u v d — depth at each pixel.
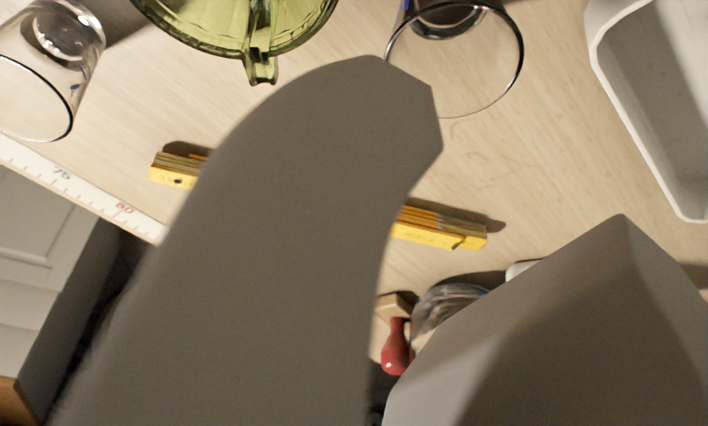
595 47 0.194
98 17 0.237
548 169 0.295
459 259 0.388
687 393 0.055
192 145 0.306
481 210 0.334
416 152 0.058
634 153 0.278
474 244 0.342
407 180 0.052
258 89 0.265
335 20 0.227
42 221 1.433
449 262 0.393
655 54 0.223
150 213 0.374
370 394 3.471
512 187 0.311
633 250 0.075
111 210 0.374
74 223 1.473
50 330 1.378
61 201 1.489
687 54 0.222
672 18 0.209
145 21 0.236
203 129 0.294
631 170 0.289
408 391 0.112
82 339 2.685
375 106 0.063
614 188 0.303
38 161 0.332
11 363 1.209
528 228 0.346
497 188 0.314
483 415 0.085
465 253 0.380
